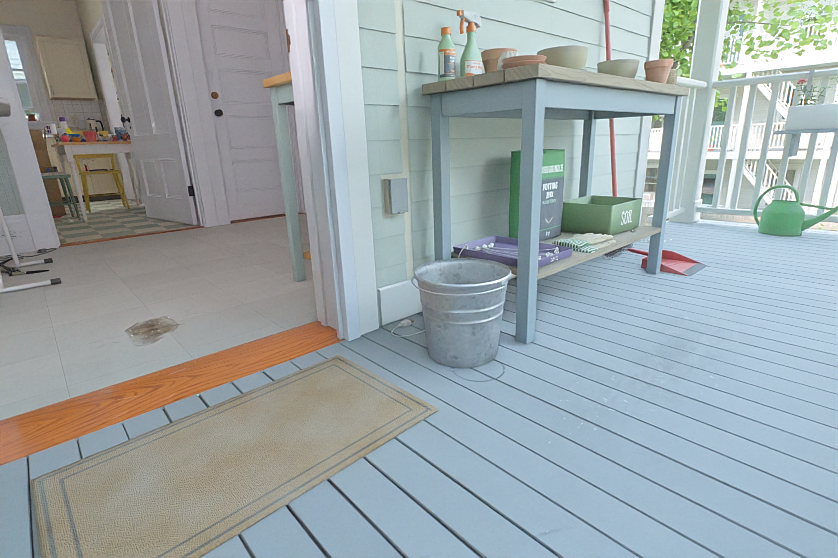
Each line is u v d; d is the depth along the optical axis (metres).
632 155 2.646
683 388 1.099
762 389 1.082
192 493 0.809
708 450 0.880
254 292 1.964
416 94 1.459
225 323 1.620
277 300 1.848
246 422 1.015
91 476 0.861
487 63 1.520
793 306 1.591
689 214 3.155
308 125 1.360
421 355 1.320
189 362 1.318
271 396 1.118
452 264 1.389
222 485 0.825
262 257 2.603
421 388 1.142
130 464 0.890
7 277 2.361
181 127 3.727
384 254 1.497
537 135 1.196
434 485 0.815
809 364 1.191
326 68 1.204
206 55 3.580
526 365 1.239
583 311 1.613
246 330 1.550
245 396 1.122
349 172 1.322
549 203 1.741
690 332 1.410
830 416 0.971
